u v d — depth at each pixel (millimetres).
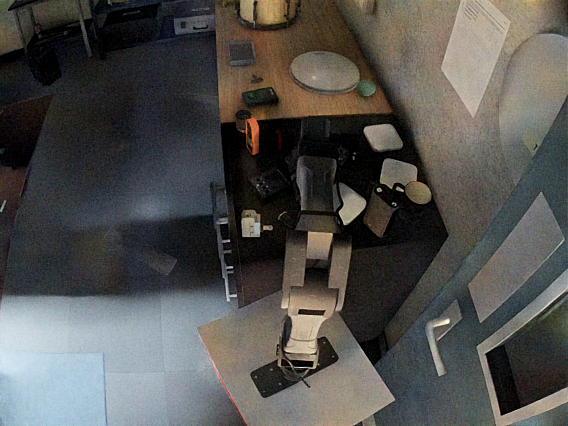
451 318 822
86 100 2746
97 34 2857
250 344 935
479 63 880
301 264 574
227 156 1252
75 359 1657
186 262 2030
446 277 1184
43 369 1595
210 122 2627
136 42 3022
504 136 805
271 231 1099
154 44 3196
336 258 571
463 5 884
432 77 1138
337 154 746
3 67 3097
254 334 951
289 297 623
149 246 2069
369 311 1490
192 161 2423
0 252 1945
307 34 1697
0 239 1996
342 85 1450
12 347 1632
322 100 1425
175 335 1799
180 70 2964
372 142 1299
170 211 2205
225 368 895
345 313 1459
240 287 1154
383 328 1708
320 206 623
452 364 822
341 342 948
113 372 1654
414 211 1082
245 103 1382
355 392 874
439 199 1199
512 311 605
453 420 798
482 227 970
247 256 1051
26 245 2001
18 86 2887
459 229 1091
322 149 733
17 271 1897
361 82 1417
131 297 1892
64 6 2956
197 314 1871
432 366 926
